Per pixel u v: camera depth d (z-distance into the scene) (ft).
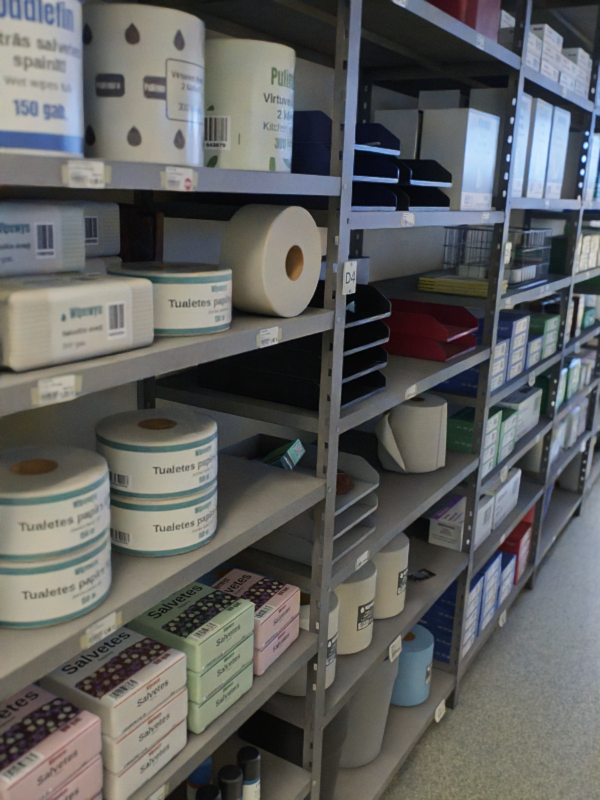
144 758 3.857
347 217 4.576
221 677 4.358
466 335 7.476
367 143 5.147
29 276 3.315
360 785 6.946
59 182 2.730
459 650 8.438
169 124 3.427
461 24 5.590
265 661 4.824
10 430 4.741
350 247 8.135
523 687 9.072
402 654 7.887
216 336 3.727
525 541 10.804
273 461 5.683
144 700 3.780
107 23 3.266
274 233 4.078
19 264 3.224
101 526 3.328
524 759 7.904
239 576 5.248
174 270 3.755
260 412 5.191
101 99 3.354
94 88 3.354
